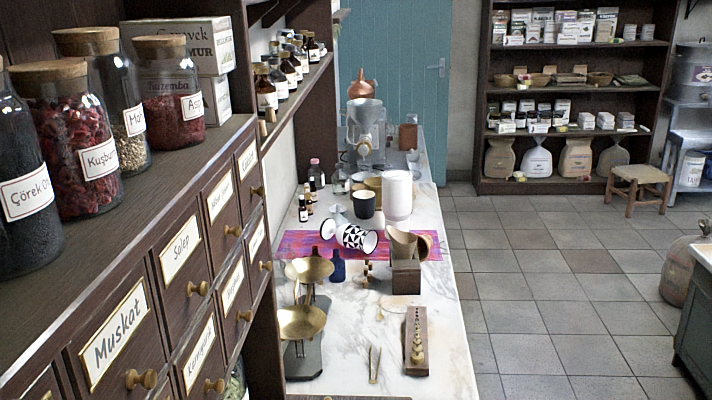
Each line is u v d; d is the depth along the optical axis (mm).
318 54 1812
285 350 1279
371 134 2589
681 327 2339
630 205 3845
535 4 4062
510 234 3715
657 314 2819
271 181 1838
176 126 673
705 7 4005
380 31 4089
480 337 2688
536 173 4339
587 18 3948
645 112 4158
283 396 1089
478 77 4268
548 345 2615
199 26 714
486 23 3898
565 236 3663
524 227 3808
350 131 2600
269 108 1102
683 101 3985
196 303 604
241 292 784
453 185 4590
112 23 767
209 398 646
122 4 795
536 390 2340
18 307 362
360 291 1537
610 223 3826
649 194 4285
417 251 1572
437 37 4066
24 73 439
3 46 552
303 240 1840
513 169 4561
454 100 4400
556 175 4400
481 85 4124
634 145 4349
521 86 3997
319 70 1707
